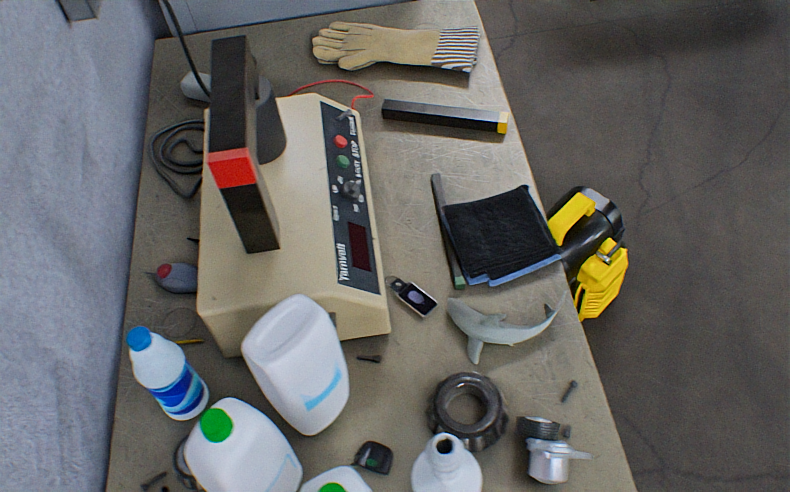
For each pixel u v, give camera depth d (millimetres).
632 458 1829
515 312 1108
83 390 1070
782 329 2004
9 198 954
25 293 960
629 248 2206
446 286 1147
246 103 926
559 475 913
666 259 2171
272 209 1008
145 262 1227
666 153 2419
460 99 1398
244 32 1581
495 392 995
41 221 1025
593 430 989
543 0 2963
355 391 1053
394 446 999
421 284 1153
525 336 1055
